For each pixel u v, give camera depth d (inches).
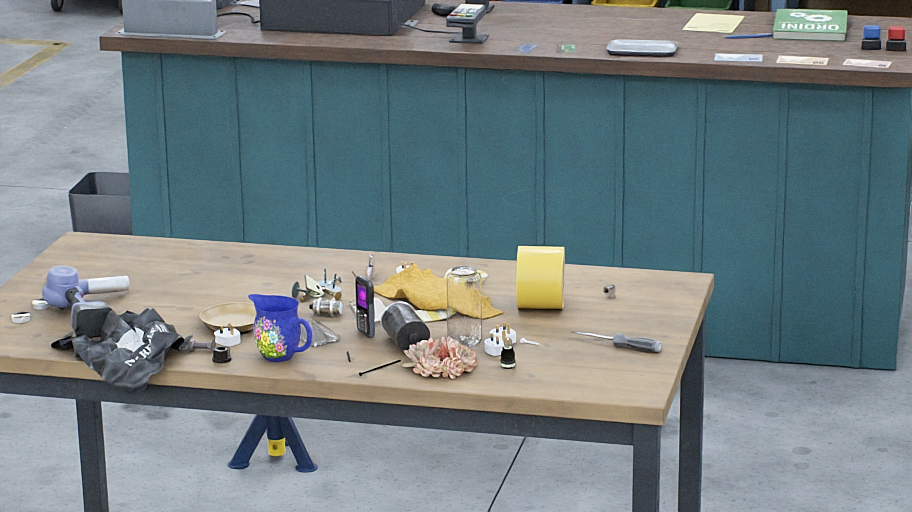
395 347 190.72
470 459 242.03
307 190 272.80
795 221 260.01
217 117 272.31
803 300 262.99
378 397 183.37
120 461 242.81
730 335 266.53
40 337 194.03
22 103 377.76
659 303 199.64
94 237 218.65
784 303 263.65
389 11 264.01
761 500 231.62
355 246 273.82
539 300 196.50
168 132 274.47
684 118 258.94
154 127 274.67
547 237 267.70
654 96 258.88
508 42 261.30
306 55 261.68
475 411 182.88
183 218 277.89
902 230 257.45
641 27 267.16
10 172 341.43
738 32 264.22
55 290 198.40
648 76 258.25
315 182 272.21
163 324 191.05
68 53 408.95
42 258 213.13
